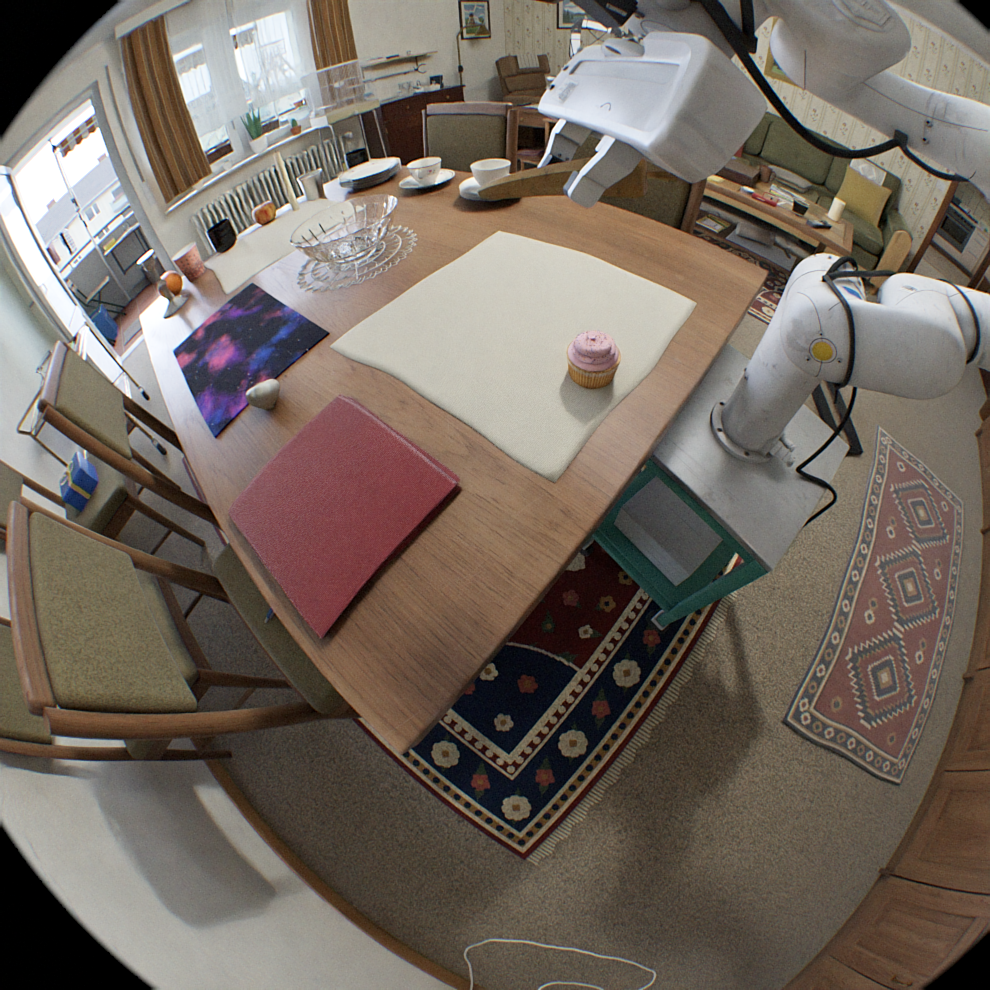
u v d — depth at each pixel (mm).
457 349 474
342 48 1401
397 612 325
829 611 1017
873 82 101
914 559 1067
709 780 809
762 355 426
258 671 941
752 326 1648
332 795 779
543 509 371
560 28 2008
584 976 471
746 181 1422
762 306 1727
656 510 847
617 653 995
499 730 899
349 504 361
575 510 371
